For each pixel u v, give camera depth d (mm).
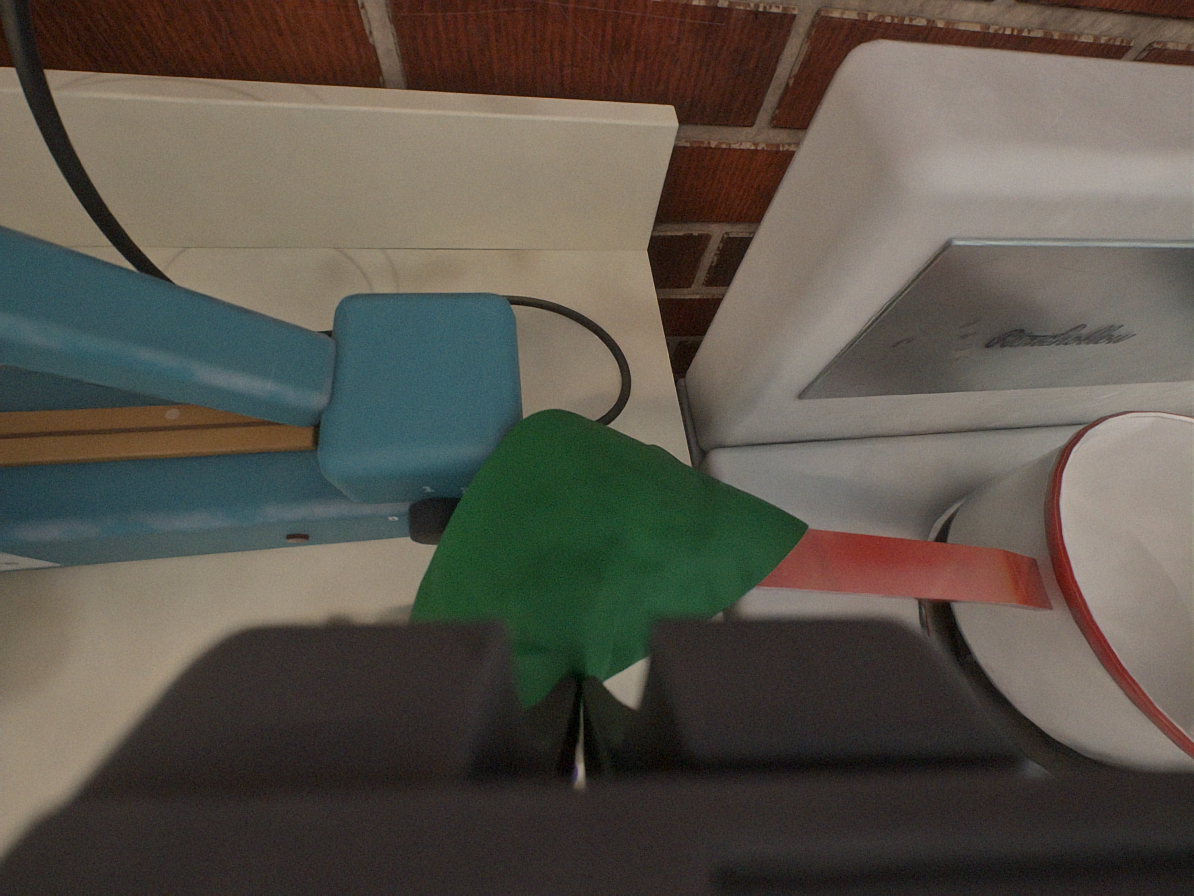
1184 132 156
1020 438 331
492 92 261
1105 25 270
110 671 207
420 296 186
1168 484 266
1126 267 182
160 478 186
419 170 272
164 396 144
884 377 240
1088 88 160
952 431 332
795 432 299
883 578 173
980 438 327
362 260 312
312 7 219
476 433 165
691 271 404
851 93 159
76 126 231
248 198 274
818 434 307
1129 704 186
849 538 176
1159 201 156
